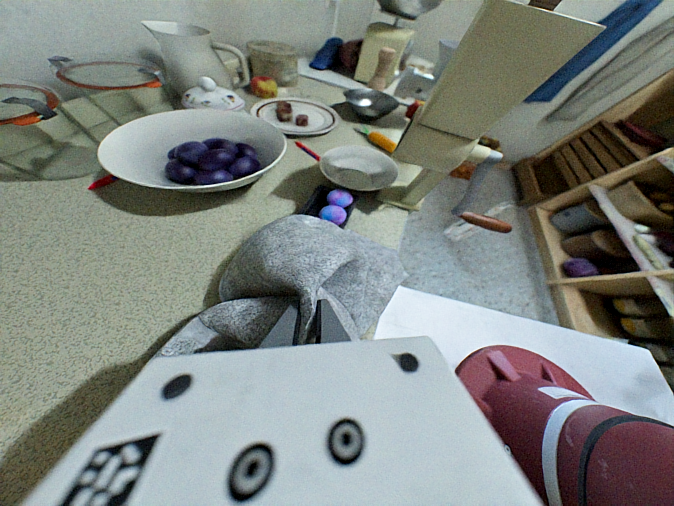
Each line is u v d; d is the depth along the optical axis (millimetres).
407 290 309
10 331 182
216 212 295
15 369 169
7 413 154
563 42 135
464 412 52
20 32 266
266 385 56
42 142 317
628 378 284
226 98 348
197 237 267
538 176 1786
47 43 288
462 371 248
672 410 268
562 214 1405
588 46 1148
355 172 393
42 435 151
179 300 219
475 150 252
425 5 531
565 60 143
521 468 172
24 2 259
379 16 1324
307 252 149
